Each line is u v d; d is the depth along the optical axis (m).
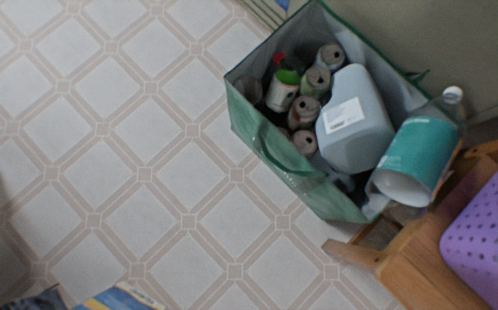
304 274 0.975
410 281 0.549
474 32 0.541
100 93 1.070
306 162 0.650
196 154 1.038
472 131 1.079
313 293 0.965
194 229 0.992
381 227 1.008
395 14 0.637
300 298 0.961
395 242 0.620
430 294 0.545
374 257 0.624
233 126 0.974
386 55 0.741
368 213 0.683
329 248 0.905
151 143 1.041
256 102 0.734
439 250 0.560
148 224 0.991
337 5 0.742
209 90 1.083
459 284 0.550
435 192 0.526
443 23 0.572
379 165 0.569
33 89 1.067
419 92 0.680
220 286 0.961
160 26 1.124
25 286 0.947
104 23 1.121
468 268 0.485
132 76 1.085
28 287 0.946
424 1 0.569
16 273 0.953
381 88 0.793
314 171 0.621
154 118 1.058
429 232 0.566
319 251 0.989
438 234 0.565
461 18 0.541
